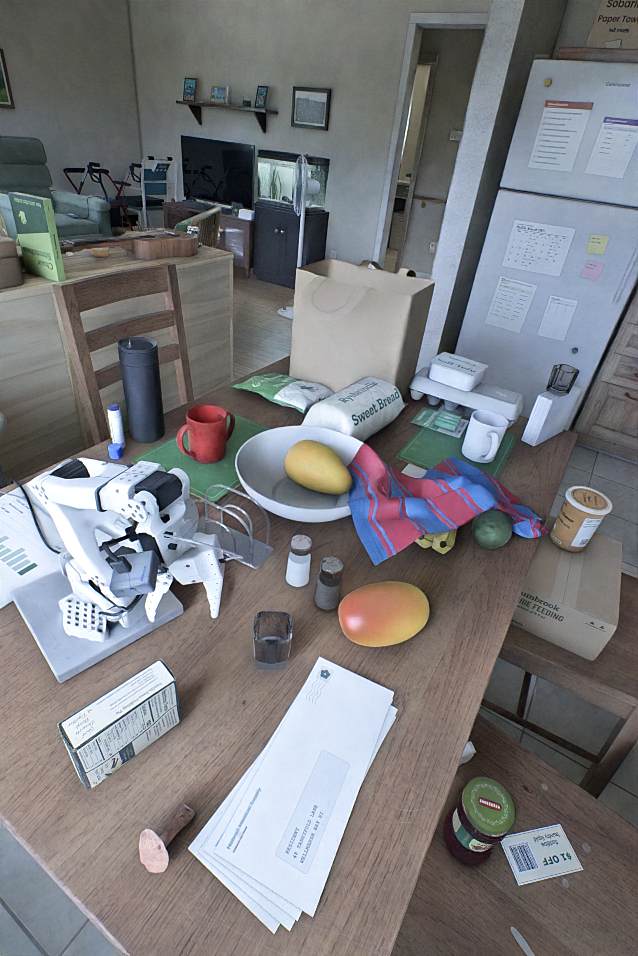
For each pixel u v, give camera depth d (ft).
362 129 14.138
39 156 14.387
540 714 4.665
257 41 14.594
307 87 14.352
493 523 2.706
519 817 2.568
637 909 2.296
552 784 2.721
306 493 3.056
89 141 16.818
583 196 7.104
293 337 4.223
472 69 15.611
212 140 16.005
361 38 13.147
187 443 3.404
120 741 1.606
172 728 1.825
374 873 1.524
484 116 7.104
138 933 1.359
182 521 1.560
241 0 14.322
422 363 9.320
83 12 15.215
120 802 1.613
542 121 6.967
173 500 1.542
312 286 3.602
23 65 14.416
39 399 4.888
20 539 2.519
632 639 3.623
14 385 4.619
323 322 4.038
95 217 14.522
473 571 2.669
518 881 2.336
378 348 3.902
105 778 1.649
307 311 3.507
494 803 2.219
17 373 4.600
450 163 17.098
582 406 9.510
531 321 8.209
